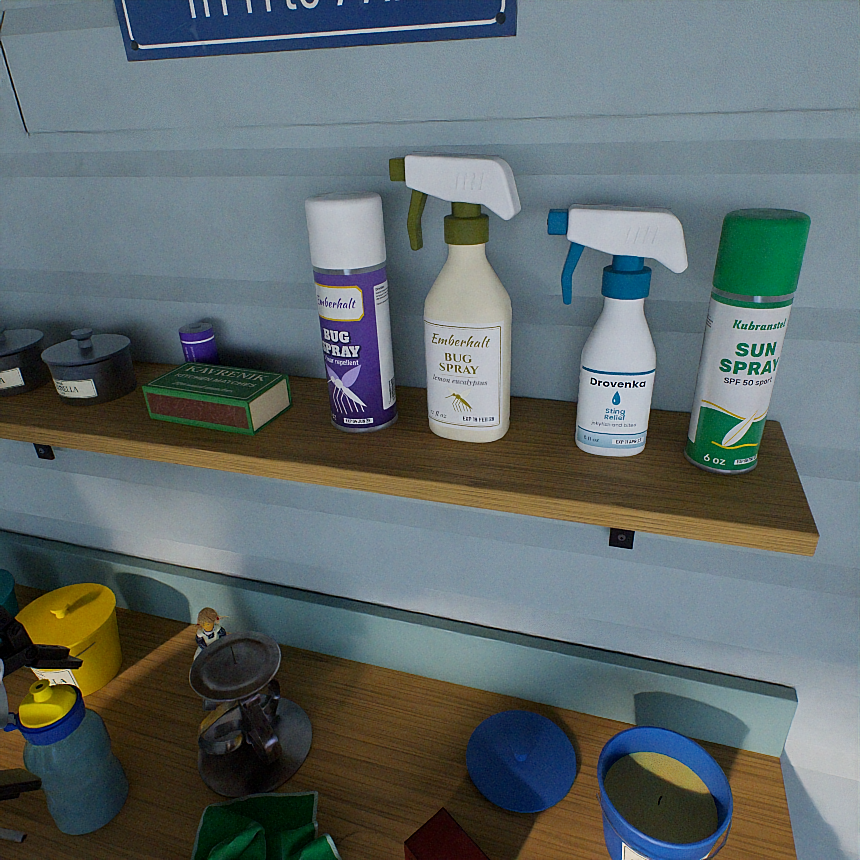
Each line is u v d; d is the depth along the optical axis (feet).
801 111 1.533
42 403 2.122
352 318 1.689
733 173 1.590
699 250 1.689
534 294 1.930
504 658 2.498
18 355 2.157
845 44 1.412
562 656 2.402
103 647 2.637
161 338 2.373
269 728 2.271
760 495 1.498
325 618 2.709
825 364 1.726
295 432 1.869
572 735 2.424
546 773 2.262
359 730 2.476
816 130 1.542
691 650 2.332
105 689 2.695
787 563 2.076
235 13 1.758
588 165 1.692
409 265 1.950
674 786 2.026
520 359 1.983
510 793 2.205
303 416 1.962
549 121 1.705
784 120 1.551
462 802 2.209
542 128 1.718
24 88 2.070
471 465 1.667
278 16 1.729
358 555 2.579
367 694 2.625
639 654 2.380
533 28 1.575
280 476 1.749
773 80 1.478
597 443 1.661
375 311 1.707
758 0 1.423
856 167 1.516
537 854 2.050
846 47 1.414
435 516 2.409
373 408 1.822
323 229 1.593
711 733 2.354
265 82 1.829
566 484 1.570
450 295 1.603
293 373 2.264
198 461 1.817
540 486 1.566
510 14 1.566
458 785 2.264
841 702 2.208
